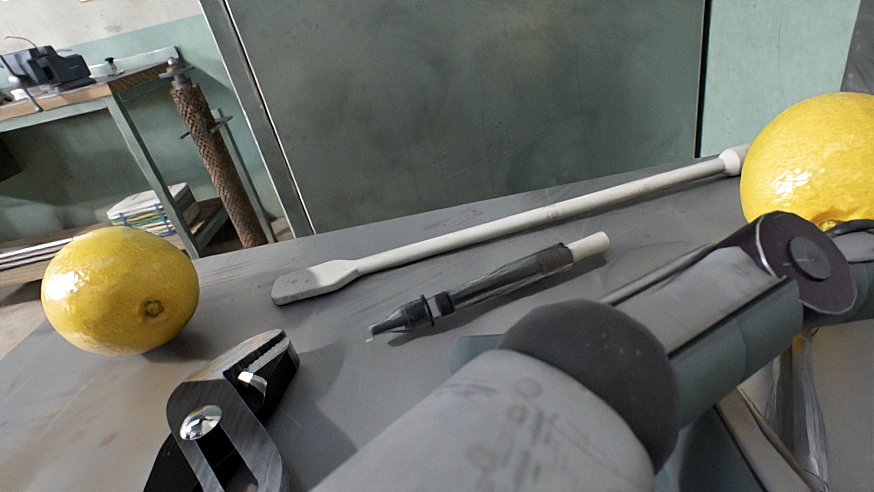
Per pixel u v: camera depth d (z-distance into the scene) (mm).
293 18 409
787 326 61
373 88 442
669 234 230
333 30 415
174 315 216
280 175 484
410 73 436
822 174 160
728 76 412
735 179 262
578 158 483
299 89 440
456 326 204
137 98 2304
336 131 461
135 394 209
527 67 437
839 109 166
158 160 2466
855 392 141
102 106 1758
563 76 442
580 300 56
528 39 424
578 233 248
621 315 53
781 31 338
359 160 477
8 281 2139
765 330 58
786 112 185
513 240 255
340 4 405
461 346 119
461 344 119
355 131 462
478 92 447
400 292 235
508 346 54
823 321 71
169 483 152
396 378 185
